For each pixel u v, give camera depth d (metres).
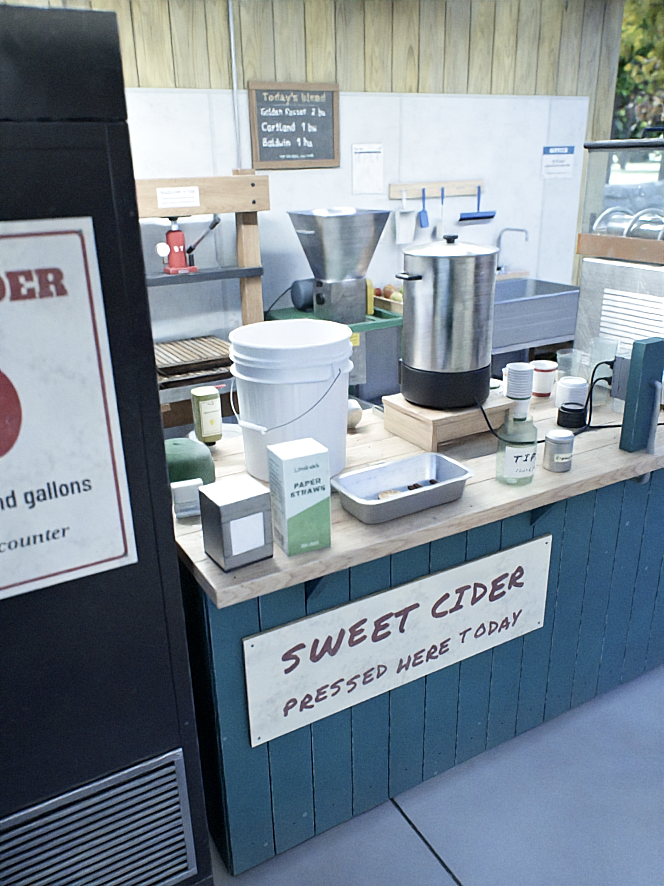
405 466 1.786
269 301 4.362
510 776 2.119
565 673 2.265
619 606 2.296
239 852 1.807
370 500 1.690
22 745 1.381
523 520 1.944
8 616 1.289
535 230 5.200
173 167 3.855
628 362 1.916
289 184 4.197
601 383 2.444
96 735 1.454
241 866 1.826
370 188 4.452
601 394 2.436
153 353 1.269
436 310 1.919
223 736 1.666
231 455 2.014
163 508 1.370
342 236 3.756
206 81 3.806
